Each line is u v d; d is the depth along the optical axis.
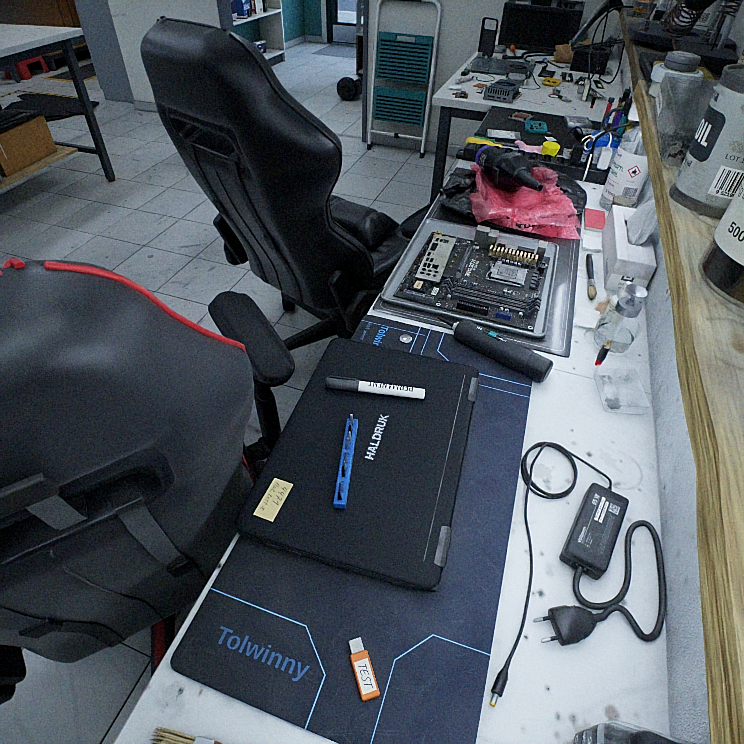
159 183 2.873
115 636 0.754
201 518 0.546
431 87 2.963
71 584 0.479
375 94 3.090
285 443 0.592
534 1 2.516
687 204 0.323
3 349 0.275
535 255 0.926
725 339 0.226
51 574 0.441
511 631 0.468
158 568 0.594
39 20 5.053
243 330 0.909
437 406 0.641
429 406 0.640
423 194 2.834
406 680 0.434
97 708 1.017
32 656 1.083
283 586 0.492
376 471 0.567
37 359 0.284
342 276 1.237
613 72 2.105
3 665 0.700
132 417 0.354
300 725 0.407
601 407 0.680
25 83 4.455
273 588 0.490
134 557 0.513
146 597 0.707
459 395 0.656
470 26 2.741
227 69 0.843
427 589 0.488
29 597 0.453
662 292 0.773
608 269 0.890
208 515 0.562
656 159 0.403
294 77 4.626
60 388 0.301
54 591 0.471
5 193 2.765
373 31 2.931
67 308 0.303
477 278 0.883
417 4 2.755
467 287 0.851
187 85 0.906
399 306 0.830
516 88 1.747
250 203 1.093
